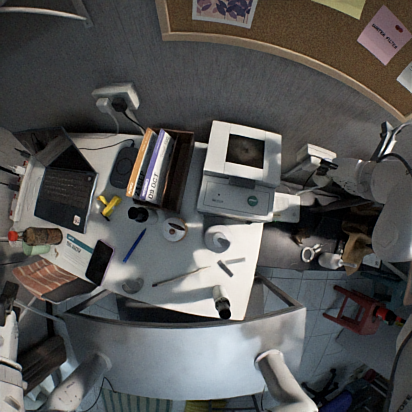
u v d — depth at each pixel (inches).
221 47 8.44
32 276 16.21
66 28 5.79
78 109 17.05
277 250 25.41
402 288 25.19
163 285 17.26
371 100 7.70
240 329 17.96
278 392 9.66
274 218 25.09
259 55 8.41
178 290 17.16
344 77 6.91
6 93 10.70
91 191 18.69
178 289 17.18
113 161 20.11
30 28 4.29
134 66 10.73
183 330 18.01
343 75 6.82
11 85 9.68
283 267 24.84
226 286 17.22
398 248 4.23
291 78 9.47
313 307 41.93
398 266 38.62
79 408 28.24
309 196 27.08
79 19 5.08
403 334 2.37
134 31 7.37
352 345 29.84
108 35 7.40
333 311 41.06
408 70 3.32
